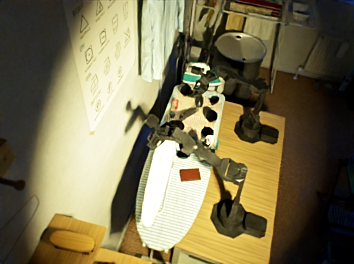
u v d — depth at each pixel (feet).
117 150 5.044
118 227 6.458
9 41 1.972
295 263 7.067
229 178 4.128
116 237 6.485
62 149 3.082
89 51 3.169
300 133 9.979
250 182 5.769
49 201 3.050
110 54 3.765
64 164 3.205
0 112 2.042
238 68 8.586
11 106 2.143
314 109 10.866
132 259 4.291
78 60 2.974
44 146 2.719
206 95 6.556
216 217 5.185
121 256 4.303
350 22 10.258
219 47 8.827
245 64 8.474
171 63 8.333
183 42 9.689
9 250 2.529
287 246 7.332
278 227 7.649
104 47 3.533
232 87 9.136
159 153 4.944
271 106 10.746
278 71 12.233
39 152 2.657
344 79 11.933
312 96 11.358
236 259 4.766
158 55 4.890
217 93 6.641
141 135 6.609
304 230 7.660
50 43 2.447
